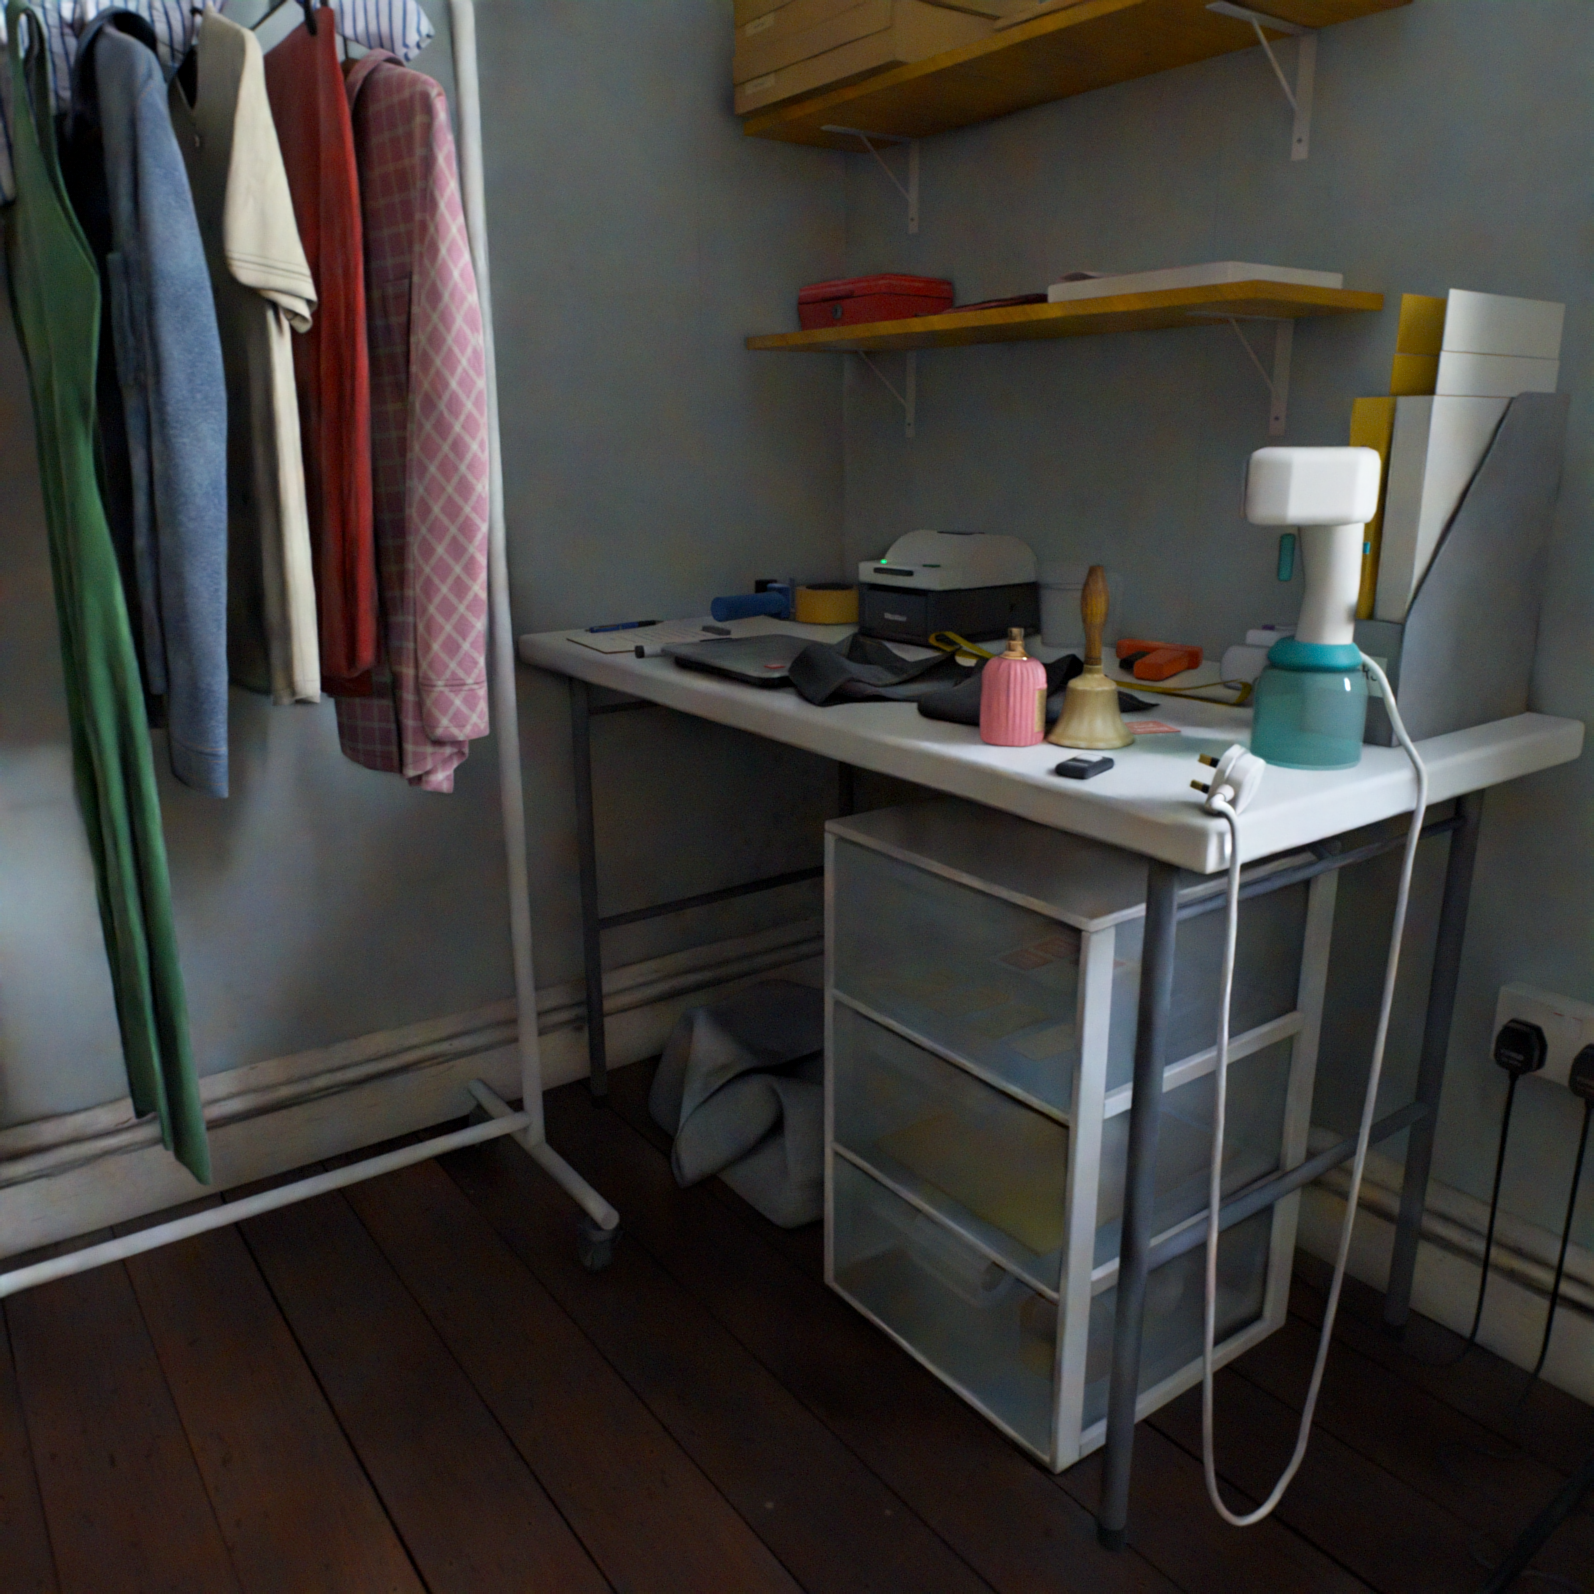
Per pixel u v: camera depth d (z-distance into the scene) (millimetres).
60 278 1082
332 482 1298
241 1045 1791
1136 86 1592
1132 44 1448
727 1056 1839
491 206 1742
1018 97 1677
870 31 1587
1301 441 1492
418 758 1391
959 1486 1285
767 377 2054
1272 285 1269
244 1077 1793
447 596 1300
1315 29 1390
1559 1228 1393
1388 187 1360
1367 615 1176
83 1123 1677
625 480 1948
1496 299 1114
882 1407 1392
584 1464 1316
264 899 1766
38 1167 1647
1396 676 1138
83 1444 1341
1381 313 1390
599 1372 1448
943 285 1836
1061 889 1213
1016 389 1837
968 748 1163
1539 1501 1253
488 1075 2006
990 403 1883
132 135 1062
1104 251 1673
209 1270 1628
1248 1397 1400
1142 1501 1263
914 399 2009
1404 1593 1155
